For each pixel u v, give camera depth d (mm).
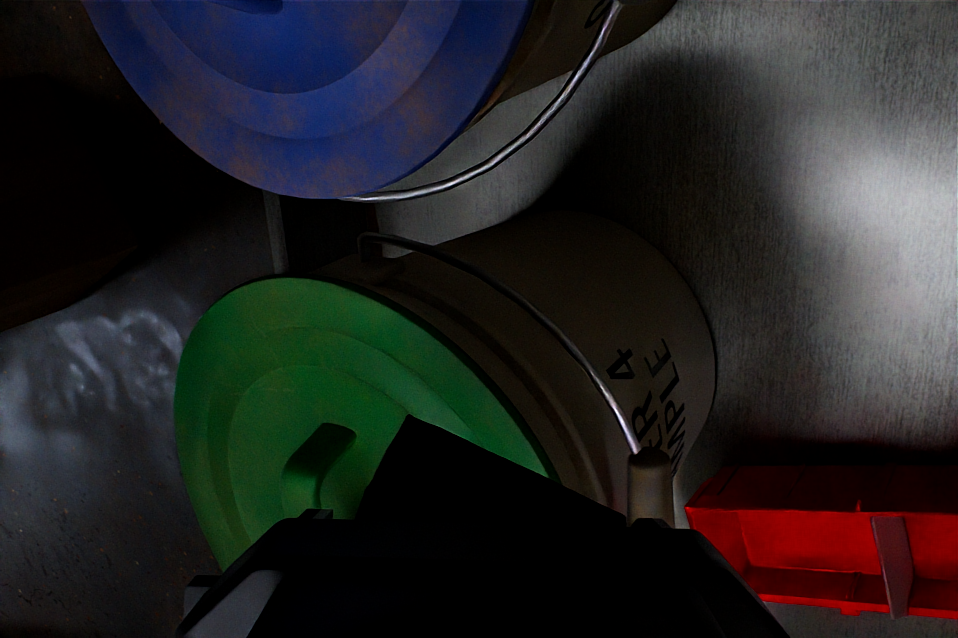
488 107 334
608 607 151
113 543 3028
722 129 499
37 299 2291
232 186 2044
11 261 2049
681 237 536
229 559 493
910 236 466
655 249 543
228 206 2077
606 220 552
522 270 448
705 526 545
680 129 513
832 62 456
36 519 3301
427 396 364
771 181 495
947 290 465
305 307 383
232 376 433
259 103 356
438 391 358
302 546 167
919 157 450
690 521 534
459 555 166
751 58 477
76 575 3287
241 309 407
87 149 2286
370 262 401
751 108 486
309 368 398
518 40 285
